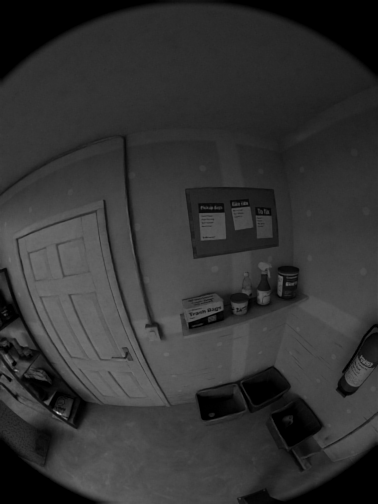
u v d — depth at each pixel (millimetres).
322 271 693
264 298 802
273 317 1031
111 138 600
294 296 804
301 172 687
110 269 749
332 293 614
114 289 772
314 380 620
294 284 780
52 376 798
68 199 640
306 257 824
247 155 764
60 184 606
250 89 326
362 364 232
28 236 609
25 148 296
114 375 916
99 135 547
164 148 685
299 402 655
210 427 788
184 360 967
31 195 559
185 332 693
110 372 909
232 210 801
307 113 376
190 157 720
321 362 611
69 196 637
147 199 731
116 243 745
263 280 806
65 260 705
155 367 943
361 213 371
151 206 742
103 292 779
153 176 711
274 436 480
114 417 835
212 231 805
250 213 822
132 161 672
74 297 758
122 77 213
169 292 845
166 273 822
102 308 794
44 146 389
